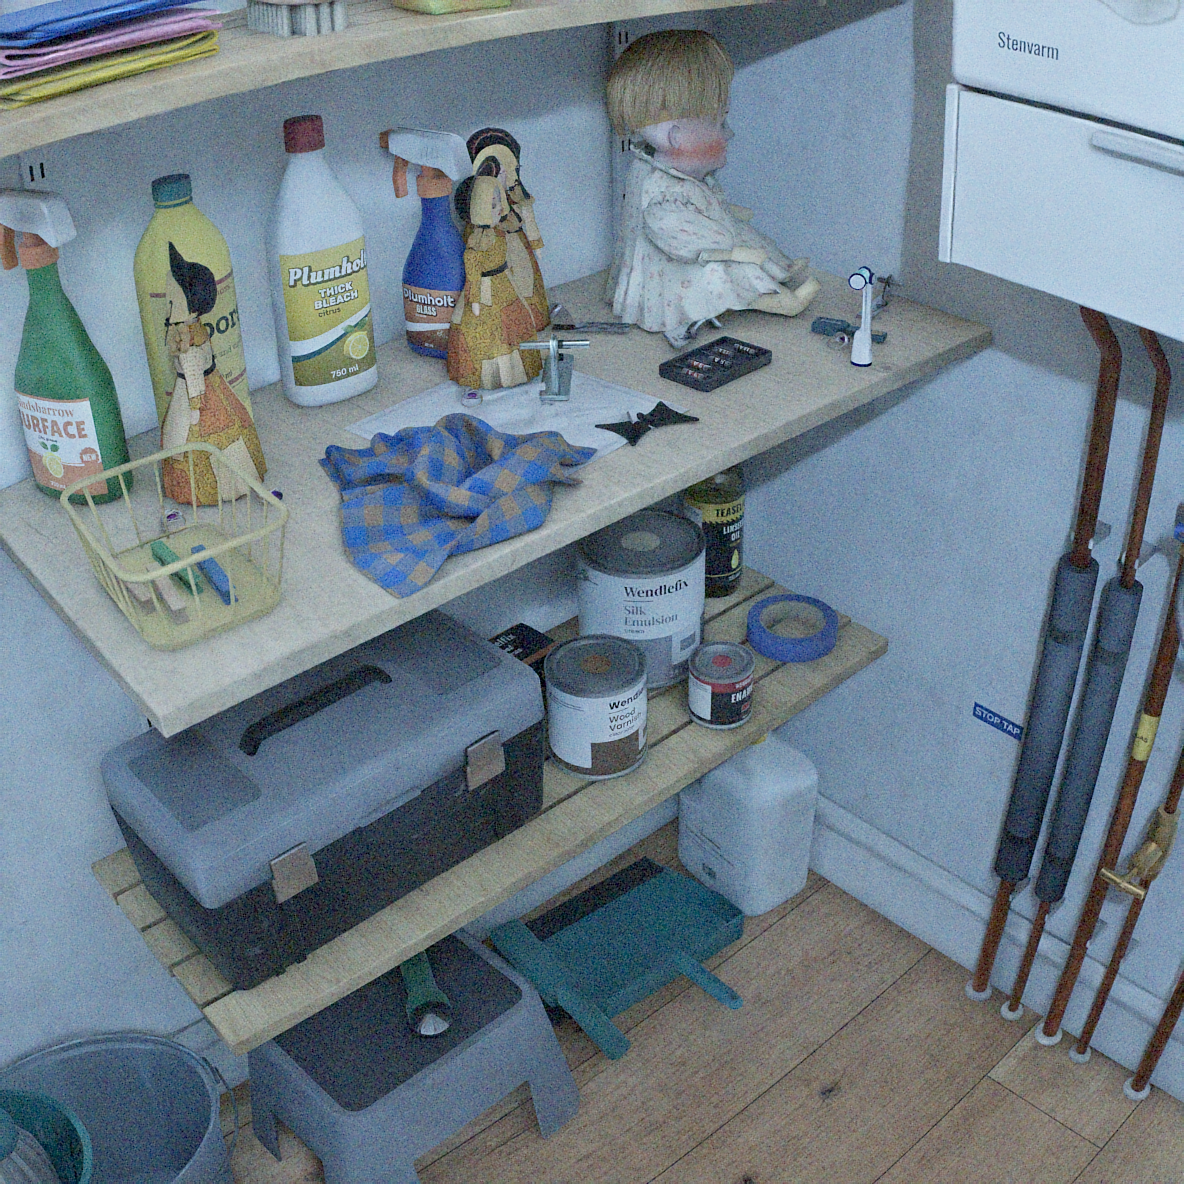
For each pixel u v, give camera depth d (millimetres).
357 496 1004
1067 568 1304
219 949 1121
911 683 1632
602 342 1290
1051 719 1395
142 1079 1365
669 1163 1477
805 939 1788
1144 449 1240
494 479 994
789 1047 1624
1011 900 1563
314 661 877
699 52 1205
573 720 1370
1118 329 1210
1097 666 1319
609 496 1024
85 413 997
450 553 947
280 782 1143
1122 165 845
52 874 1288
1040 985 1611
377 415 1164
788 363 1235
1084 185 878
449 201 1206
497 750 1260
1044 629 1432
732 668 1455
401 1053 1378
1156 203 837
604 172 1436
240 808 1114
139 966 1419
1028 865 1524
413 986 1416
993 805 1594
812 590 1710
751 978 1732
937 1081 1554
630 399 1172
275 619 894
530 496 985
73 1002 1368
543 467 999
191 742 1189
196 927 1151
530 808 1350
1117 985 1510
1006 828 1508
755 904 1812
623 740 1387
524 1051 1442
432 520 998
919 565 1547
